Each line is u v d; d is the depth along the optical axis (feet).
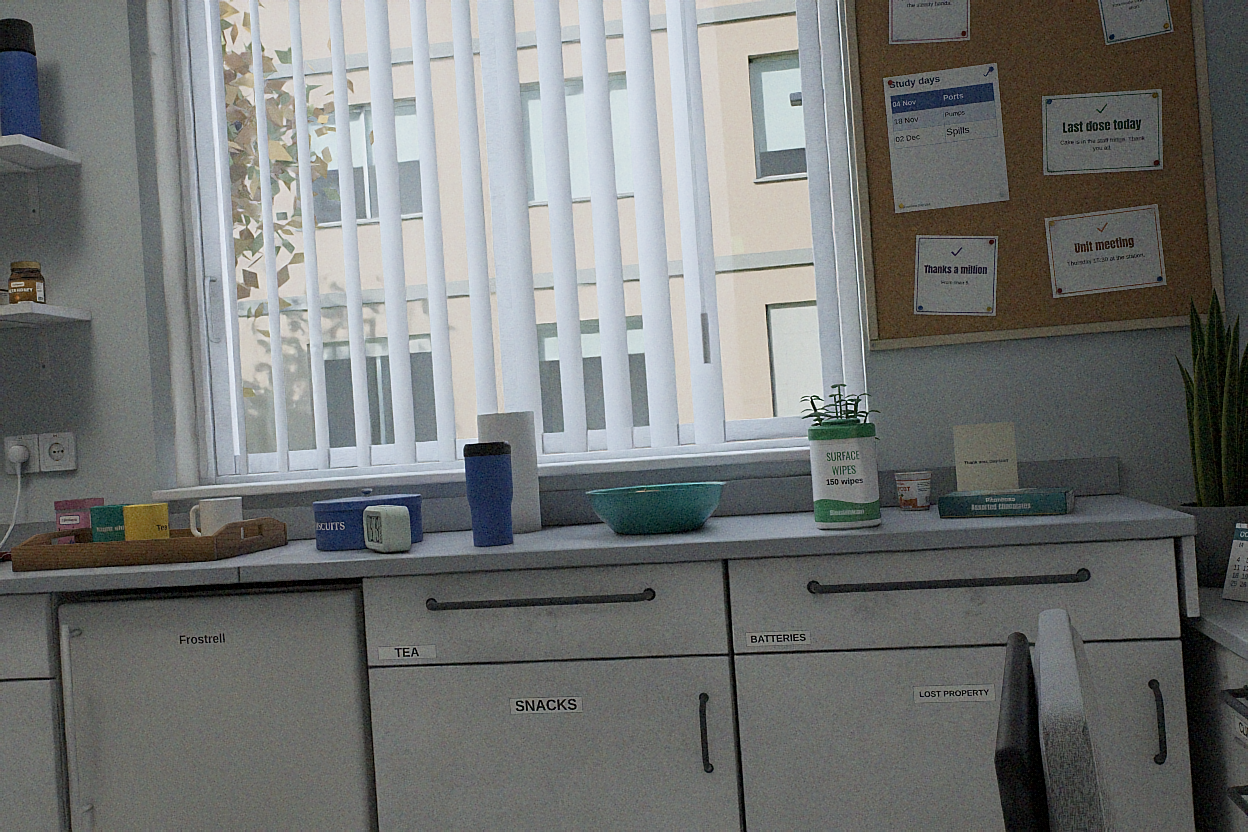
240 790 6.845
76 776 6.879
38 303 8.221
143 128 8.831
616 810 6.431
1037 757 2.894
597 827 6.449
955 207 7.668
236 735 6.849
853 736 6.211
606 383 8.442
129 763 6.967
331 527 7.298
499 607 6.417
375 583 6.670
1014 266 7.605
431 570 6.541
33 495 8.867
